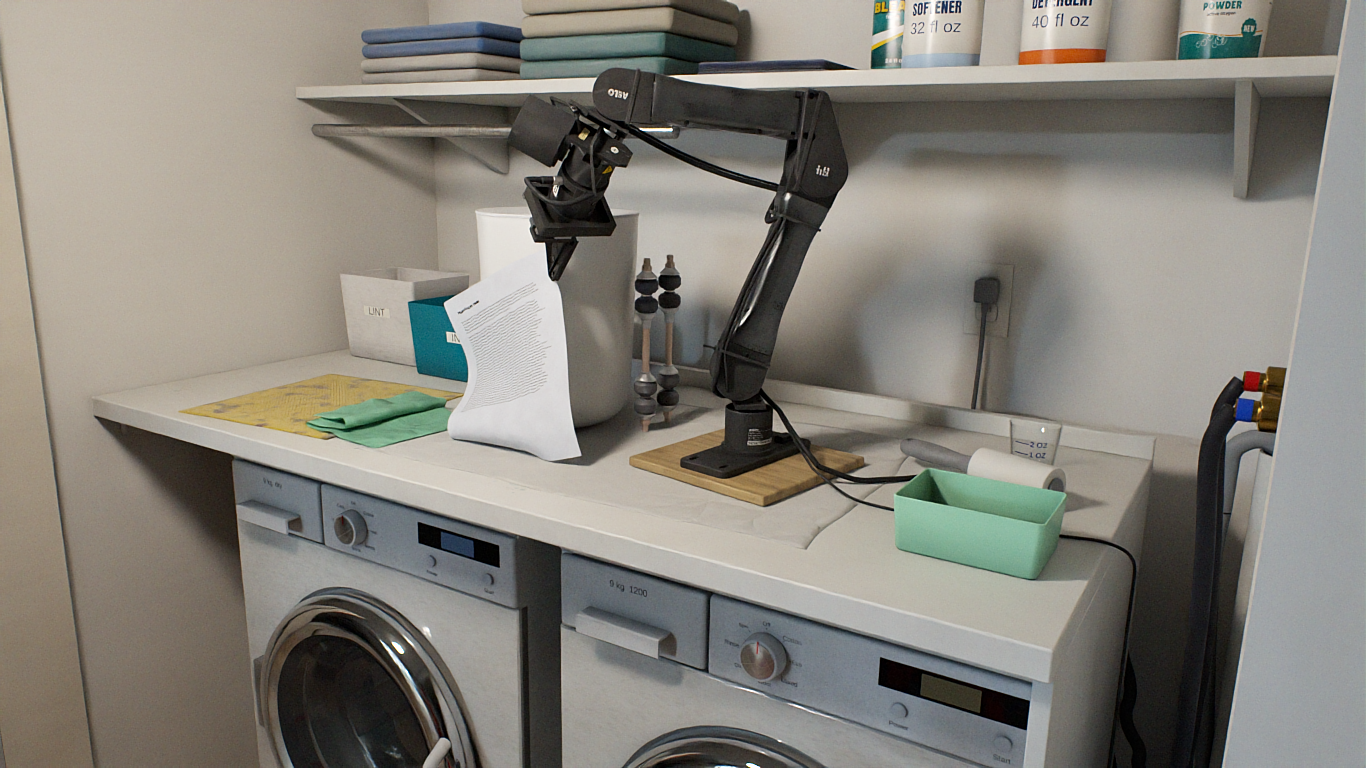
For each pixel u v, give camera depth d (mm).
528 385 1273
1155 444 1325
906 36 1252
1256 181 1311
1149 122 1365
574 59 1534
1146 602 1486
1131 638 1508
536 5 1535
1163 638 1483
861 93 1362
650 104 1126
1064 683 877
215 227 1691
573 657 1238
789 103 1131
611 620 1166
